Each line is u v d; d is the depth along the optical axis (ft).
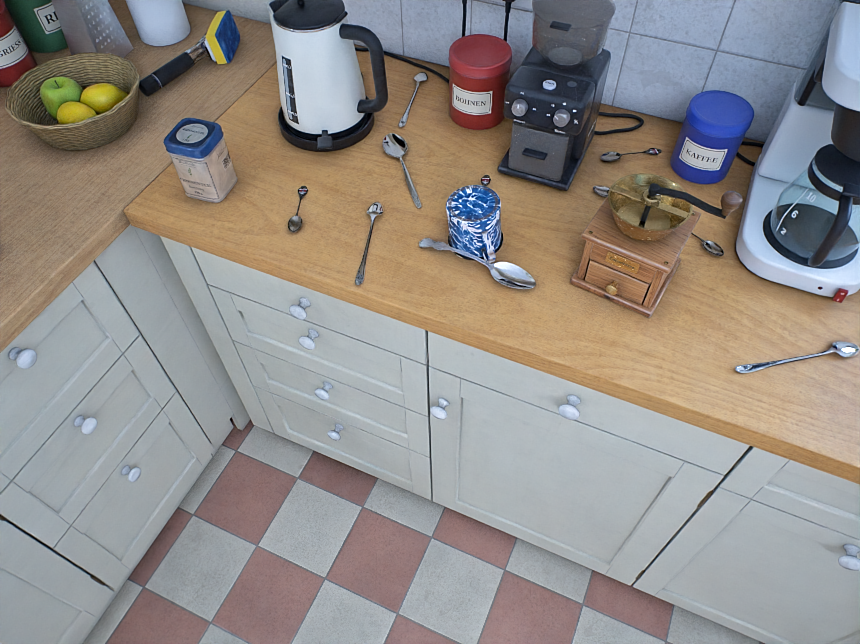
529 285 3.238
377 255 3.398
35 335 3.444
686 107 3.940
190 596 5.205
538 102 3.283
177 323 4.643
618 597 5.158
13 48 4.238
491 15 4.019
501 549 5.396
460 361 3.465
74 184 3.762
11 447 3.547
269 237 3.486
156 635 5.036
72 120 3.849
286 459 5.904
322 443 5.401
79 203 3.665
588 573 5.271
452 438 4.225
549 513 4.537
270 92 4.280
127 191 3.720
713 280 3.266
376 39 3.461
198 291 4.159
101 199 3.682
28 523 3.840
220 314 4.299
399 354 3.686
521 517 4.805
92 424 3.915
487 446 4.151
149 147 3.955
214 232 3.514
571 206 3.599
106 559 4.665
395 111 4.139
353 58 3.675
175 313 4.585
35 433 3.665
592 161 3.824
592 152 3.872
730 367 2.957
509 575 5.270
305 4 3.475
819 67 2.829
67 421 3.865
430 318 3.155
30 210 3.636
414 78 4.302
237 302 4.046
